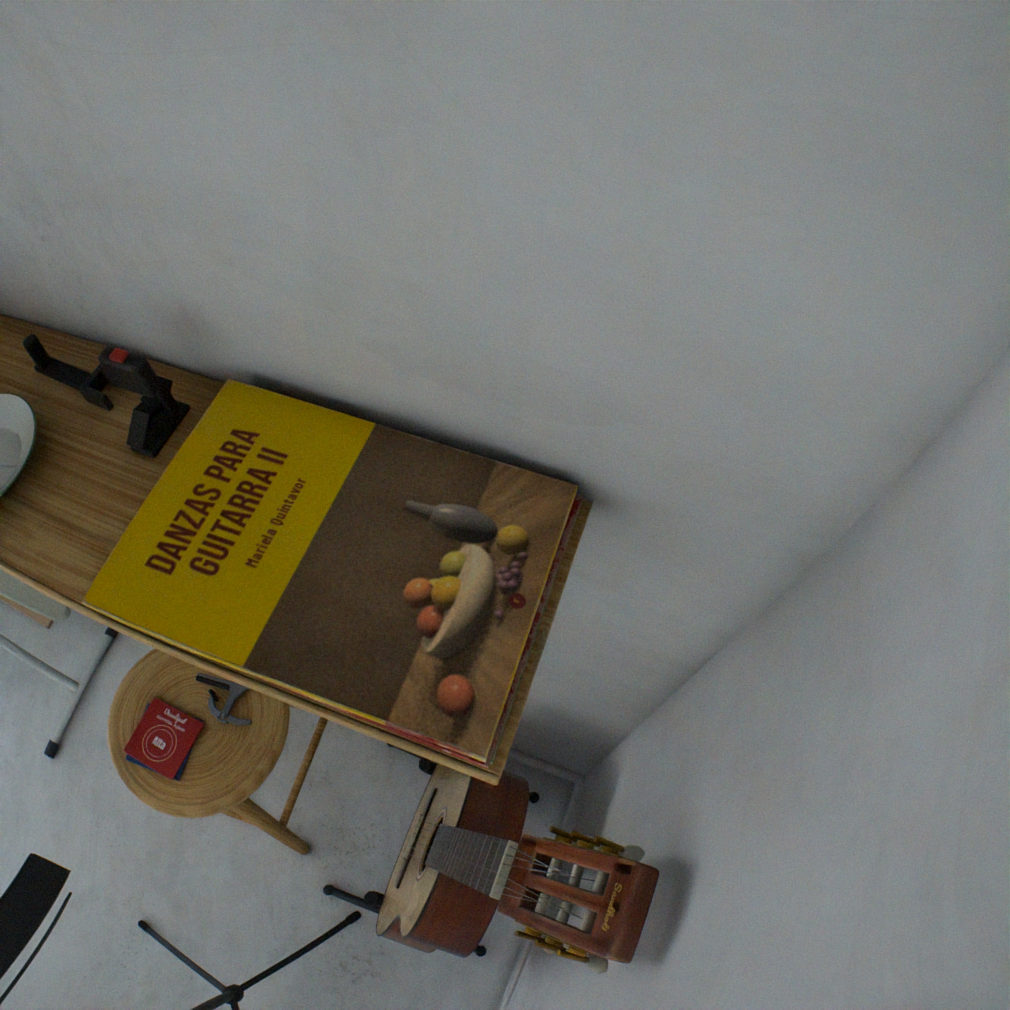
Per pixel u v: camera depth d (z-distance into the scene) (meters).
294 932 1.333
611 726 1.006
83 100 0.311
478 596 0.409
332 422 0.469
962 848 0.181
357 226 0.336
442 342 0.389
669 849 0.558
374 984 1.286
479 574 0.416
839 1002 0.211
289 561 0.418
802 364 0.311
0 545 0.447
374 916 1.359
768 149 0.232
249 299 0.420
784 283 0.278
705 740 0.569
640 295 0.310
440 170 0.291
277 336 0.444
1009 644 0.198
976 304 0.245
